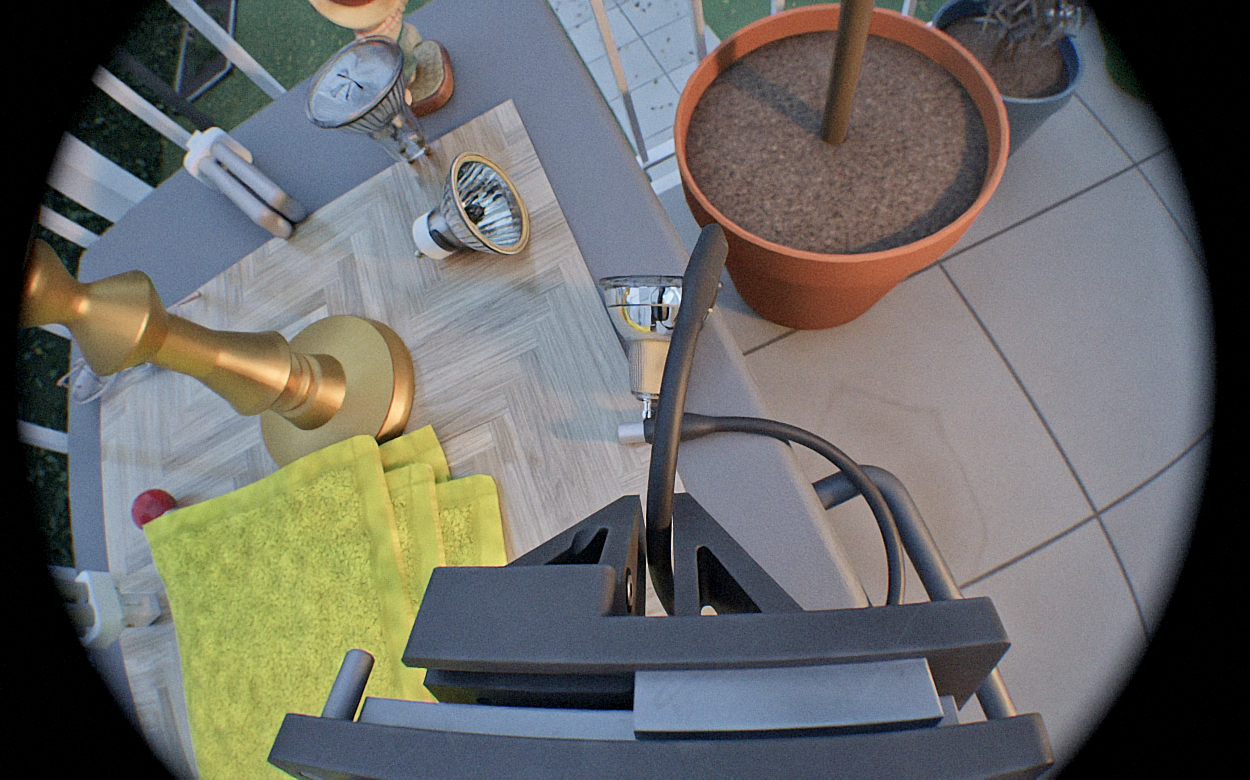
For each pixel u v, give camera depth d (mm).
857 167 508
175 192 355
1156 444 584
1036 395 645
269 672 206
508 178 250
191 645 220
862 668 66
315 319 275
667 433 113
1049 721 532
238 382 190
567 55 289
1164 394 597
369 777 60
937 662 66
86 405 318
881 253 447
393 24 258
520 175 267
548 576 82
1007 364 666
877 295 597
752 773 56
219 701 208
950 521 632
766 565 191
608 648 72
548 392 229
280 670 205
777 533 193
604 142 264
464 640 75
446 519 215
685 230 840
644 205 247
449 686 80
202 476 266
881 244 481
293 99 346
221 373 184
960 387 674
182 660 223
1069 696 534
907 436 674
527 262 251
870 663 66
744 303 781
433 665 75
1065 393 636
